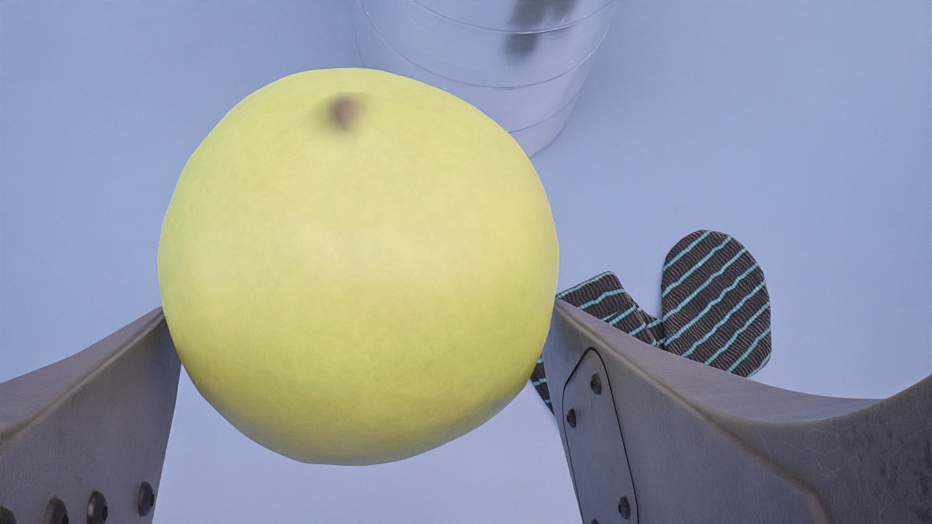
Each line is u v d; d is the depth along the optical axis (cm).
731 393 8.6
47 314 44.1
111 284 45.7
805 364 45.5
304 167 11.2
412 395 10.7
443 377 10.7
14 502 7.0
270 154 11.4
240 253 10.7
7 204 48.0
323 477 40.3
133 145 51.4
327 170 11.2
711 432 7.8
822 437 5.9
